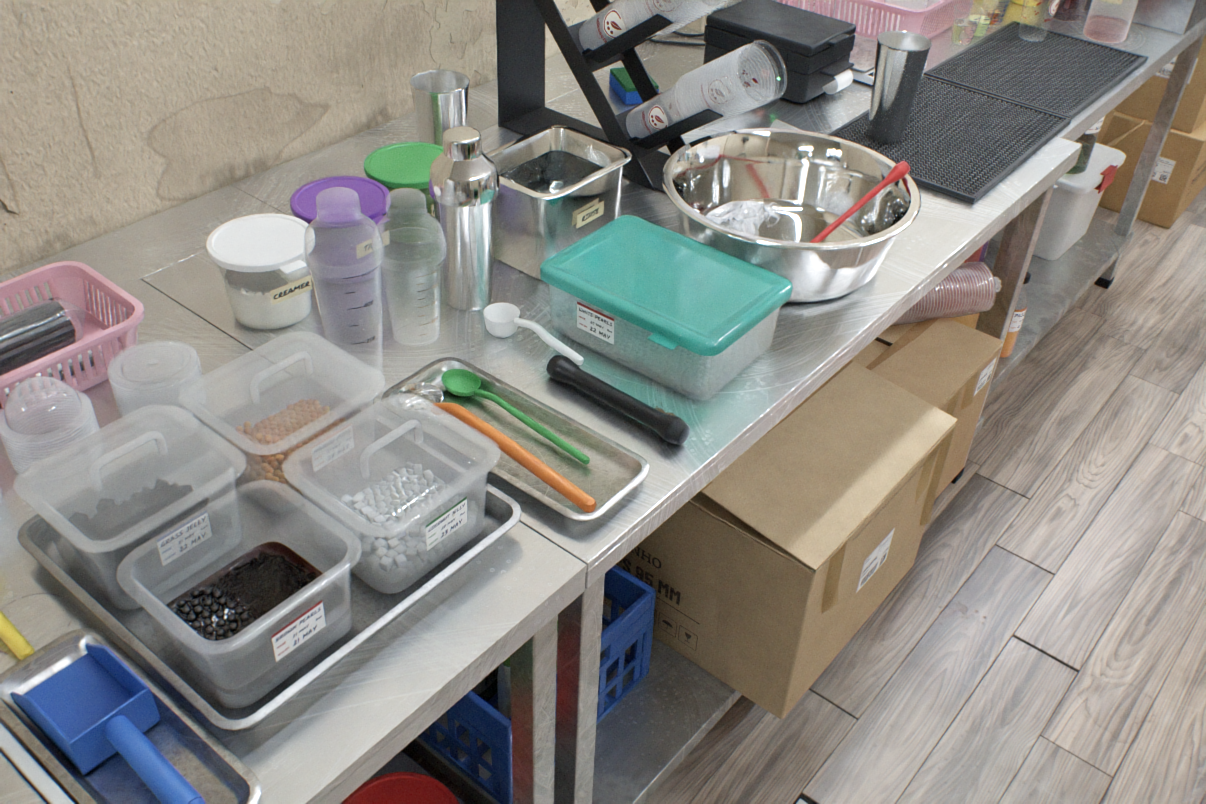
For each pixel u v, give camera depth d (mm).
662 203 1764
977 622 2155
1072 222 2851
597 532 1182
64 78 1490
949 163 1896
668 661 1840
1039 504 2427
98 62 1517
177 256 1586
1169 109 2818
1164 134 2854
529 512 1202
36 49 1445
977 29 2399
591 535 1178
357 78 1879
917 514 1885
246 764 948
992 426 2636
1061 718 1986
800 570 1563
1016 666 2074
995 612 2177
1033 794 1863
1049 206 2839
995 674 2057
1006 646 2110
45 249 1572
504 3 1842
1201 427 2663
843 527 1609
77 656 1027
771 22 2104
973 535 2344
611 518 1199
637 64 1847
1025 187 1856
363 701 1002
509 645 1087
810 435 1745
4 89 1435
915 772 1887
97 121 1551
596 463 1267
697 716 1756
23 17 1413
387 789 1502
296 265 1387
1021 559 2293
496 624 1078
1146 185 2949
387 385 1368
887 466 1716
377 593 1102
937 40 2388
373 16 1850
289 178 1785
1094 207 2968
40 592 1088
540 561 1146
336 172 1807
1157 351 2909
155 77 1591
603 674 1679
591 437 1282
